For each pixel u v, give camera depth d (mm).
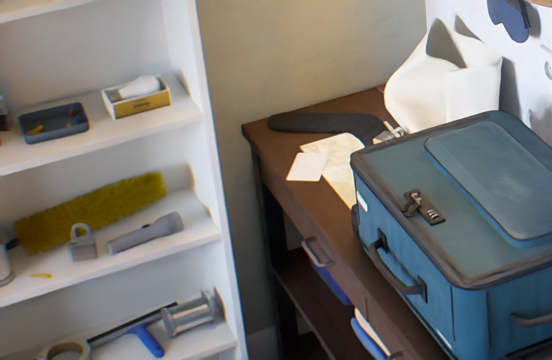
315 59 3286
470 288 2313
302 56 3265
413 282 2512
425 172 2613
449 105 2984
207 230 3078
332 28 3274
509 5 2855
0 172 2756
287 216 3433
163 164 3179
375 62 3373
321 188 2961
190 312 3215
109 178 3126
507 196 2505
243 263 3426
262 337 3535
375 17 3320
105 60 3003
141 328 3230
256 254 3434
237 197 3338
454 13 3233
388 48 3375
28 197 3046
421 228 2454
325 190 2954
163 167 3182
